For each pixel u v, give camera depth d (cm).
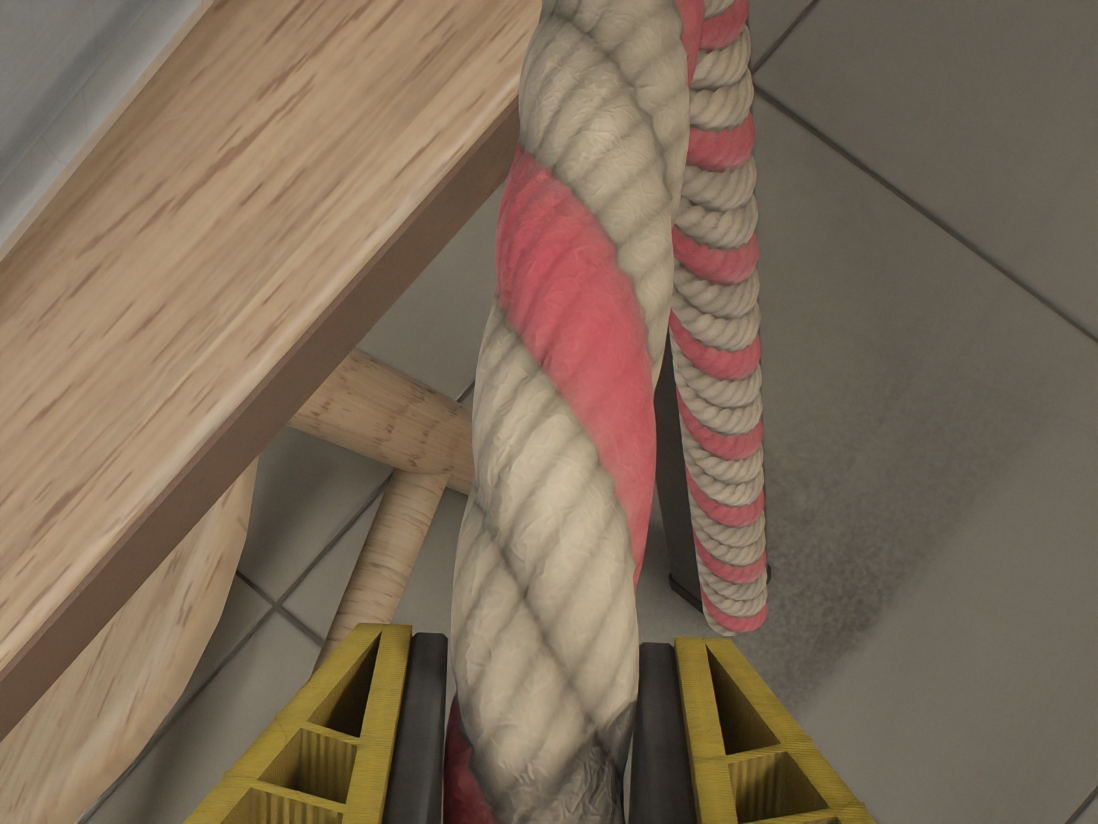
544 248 15.8
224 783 13.8
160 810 123.1
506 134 49.3
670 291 16.1
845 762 117.3
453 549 123.0
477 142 48.8
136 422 48.7
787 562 119.6
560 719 15.2
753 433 35.9
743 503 38.4
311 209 48.9
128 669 78.0
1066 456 118.2
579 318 15.6
